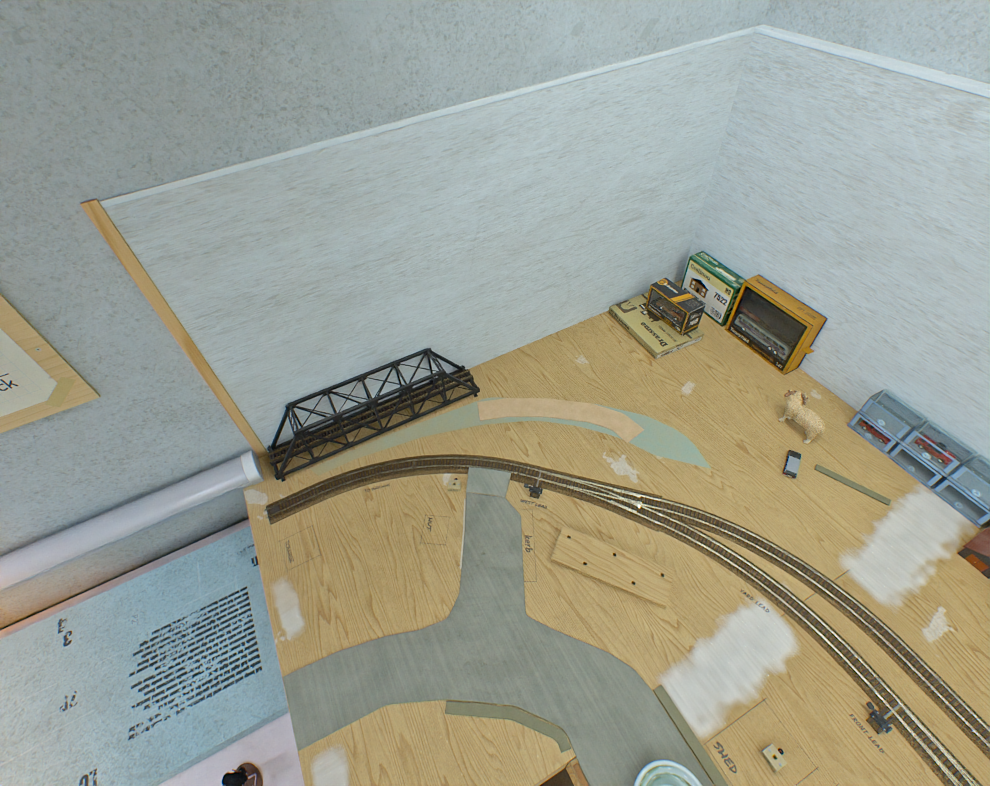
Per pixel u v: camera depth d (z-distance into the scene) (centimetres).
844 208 90.9
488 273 102.2
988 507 83.5
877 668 73.7
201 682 90.4
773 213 103.9
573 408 108.7
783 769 66.9
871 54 79.7
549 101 83.5
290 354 92.7
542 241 103.3
